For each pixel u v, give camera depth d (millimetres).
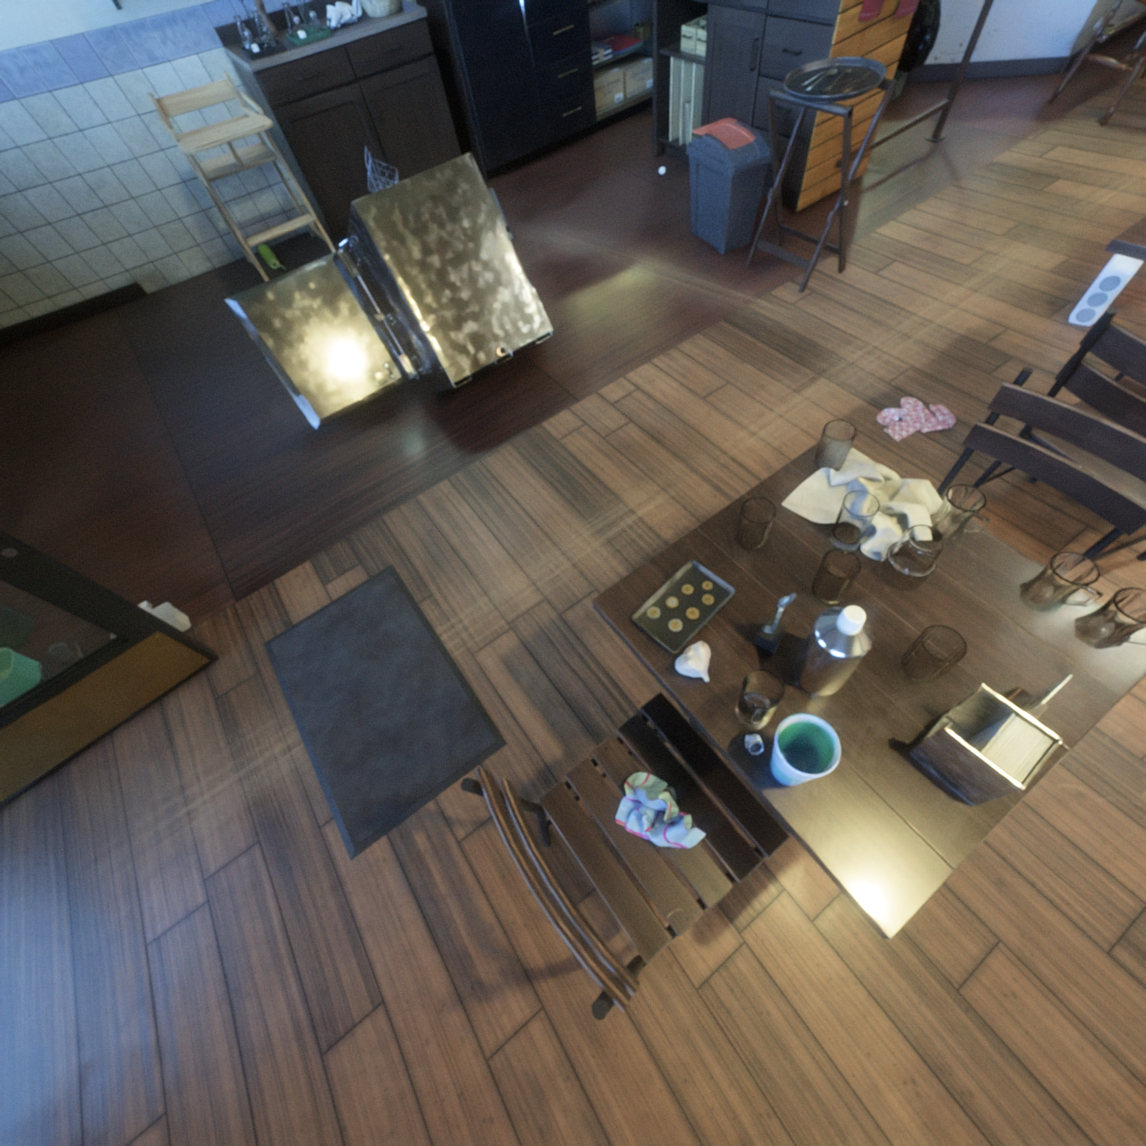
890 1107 1197
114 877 1630
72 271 3356
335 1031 1369
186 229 3513
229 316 3352
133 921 1561
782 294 2834
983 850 1420
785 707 928
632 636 1033
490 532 2179
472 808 1615
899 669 941
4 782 1739
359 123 3336
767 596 1046
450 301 2194
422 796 1641
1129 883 1360
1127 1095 1183
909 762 860
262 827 1654
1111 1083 1193
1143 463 1102
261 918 1522
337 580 2136
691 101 3541
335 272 2371
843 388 2402
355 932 1476
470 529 2199
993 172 3228
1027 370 1184
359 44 3124
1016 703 866
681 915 1031
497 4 3364
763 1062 1250
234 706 1887
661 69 3530
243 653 2001
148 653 1789
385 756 1720
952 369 2390
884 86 2280
